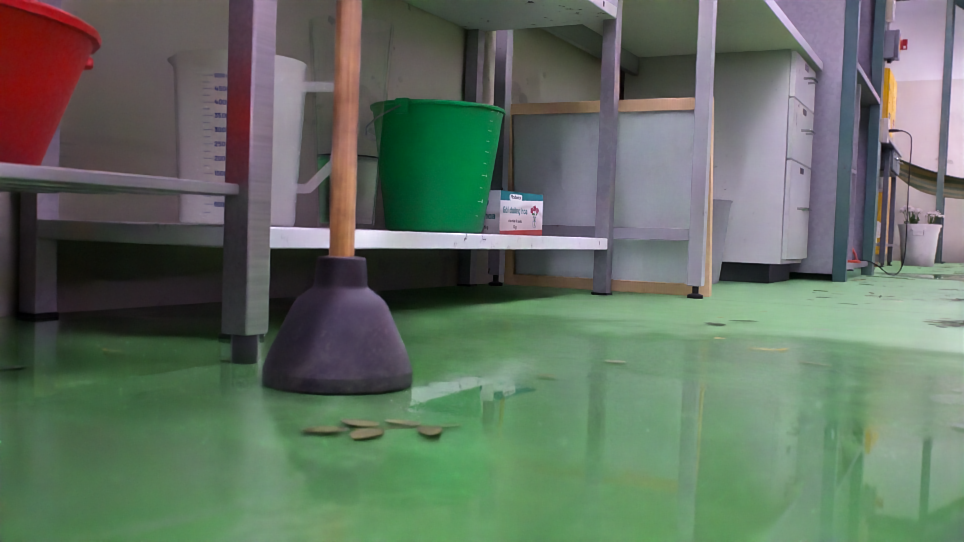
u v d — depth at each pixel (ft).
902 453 2.141
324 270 2.766
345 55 2.767
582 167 8.271
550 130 8.368
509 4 7.196
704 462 1.987
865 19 15.715
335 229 2.791
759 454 2.080
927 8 34.204
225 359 3.221
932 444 2.252
